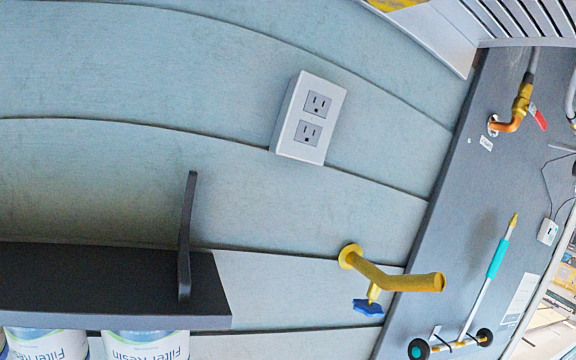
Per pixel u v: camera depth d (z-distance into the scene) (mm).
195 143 294
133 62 198
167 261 299
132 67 201
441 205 564
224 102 293
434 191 558
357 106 392
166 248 330
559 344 3022
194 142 292
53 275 178
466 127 502
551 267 1201
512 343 1343
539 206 834
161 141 267
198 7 205
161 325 214
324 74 338
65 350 189
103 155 230
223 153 321
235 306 440
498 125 517
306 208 433
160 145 269
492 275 723
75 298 172
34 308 134
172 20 193
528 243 900
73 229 244
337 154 421
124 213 282
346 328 608
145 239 315
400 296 626
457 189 569
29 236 198
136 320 198
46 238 215
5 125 112
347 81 361
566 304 6930
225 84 280
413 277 386
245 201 373
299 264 468
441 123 502
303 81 289
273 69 300
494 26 333
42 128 156
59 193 211
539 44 324
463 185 574
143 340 230
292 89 302
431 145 507
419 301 672
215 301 262
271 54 287
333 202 453
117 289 212
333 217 469
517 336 1341
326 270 506
